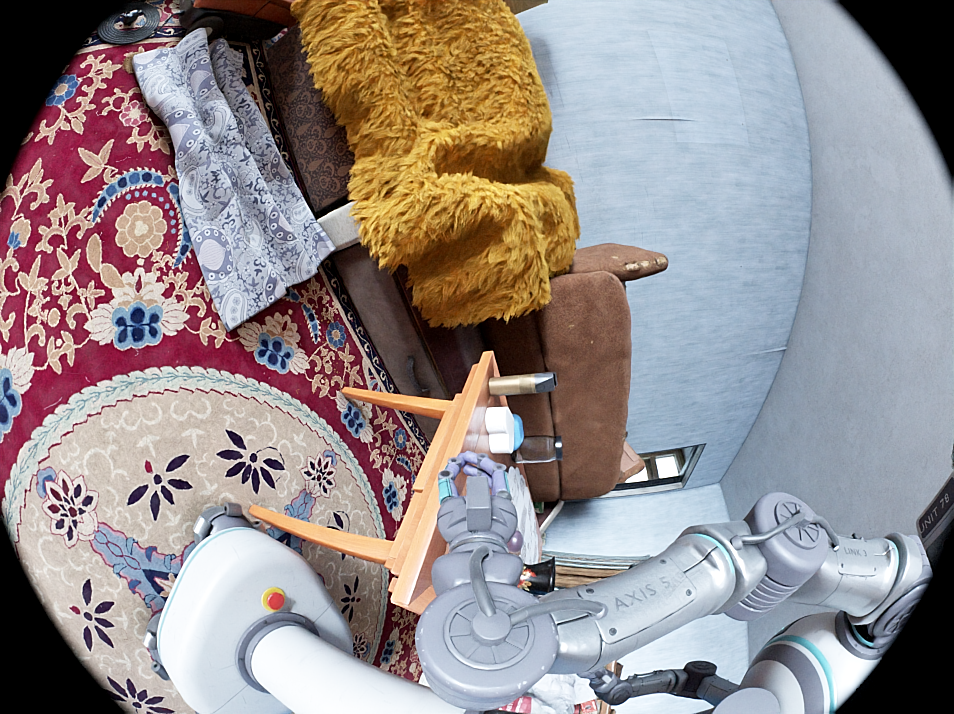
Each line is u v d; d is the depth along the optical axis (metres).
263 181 0.486
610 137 1.049
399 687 0.174
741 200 1.003
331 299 0.839
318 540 0.414
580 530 2.754
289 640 0.207
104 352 0.198
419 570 0.285
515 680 0.056
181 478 0.323
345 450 0.820
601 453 1.294
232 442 0.465
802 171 0.703
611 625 0.081
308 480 0.656
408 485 1.119
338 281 0.874
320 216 0.786
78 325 0.138
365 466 0.895
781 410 1.460
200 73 0.201
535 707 0.580
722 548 0.102
